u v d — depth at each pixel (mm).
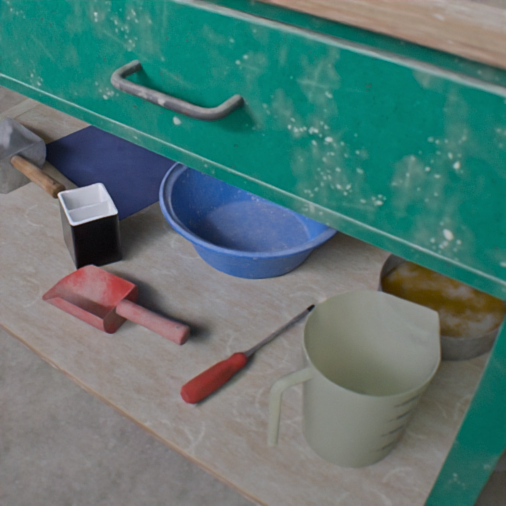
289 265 1009
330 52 419
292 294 1001
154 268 1061
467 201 398
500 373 433
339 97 429
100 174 1281
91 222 1013
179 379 876
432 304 965
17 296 1015
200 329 950
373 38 398
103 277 1003
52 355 916
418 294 984
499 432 454
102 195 1090
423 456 751
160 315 914
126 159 1320
